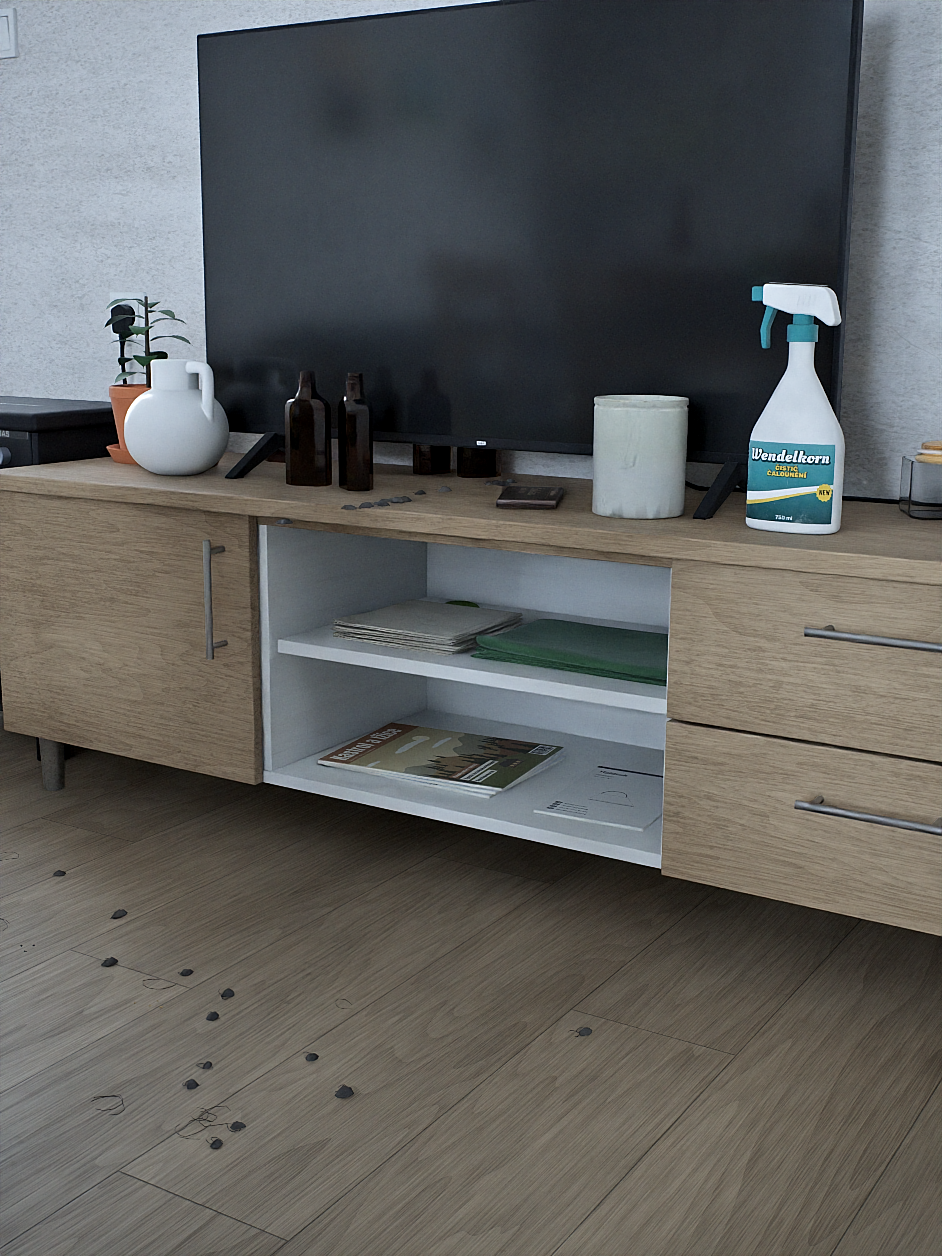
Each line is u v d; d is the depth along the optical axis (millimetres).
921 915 1584
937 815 1556
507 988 1681
